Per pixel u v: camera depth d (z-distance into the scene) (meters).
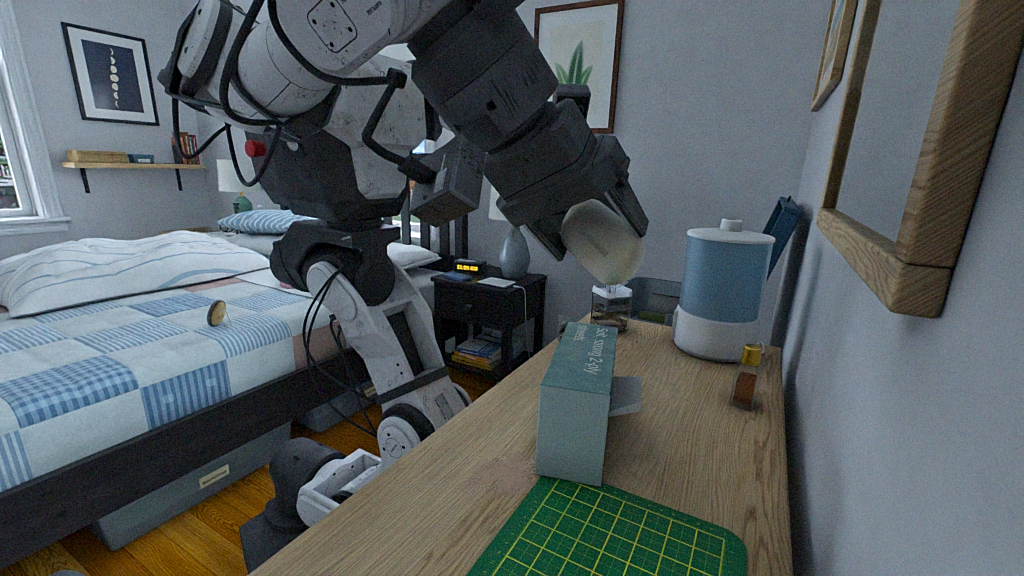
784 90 1.610
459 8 0.283
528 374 0.785
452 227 2.464
